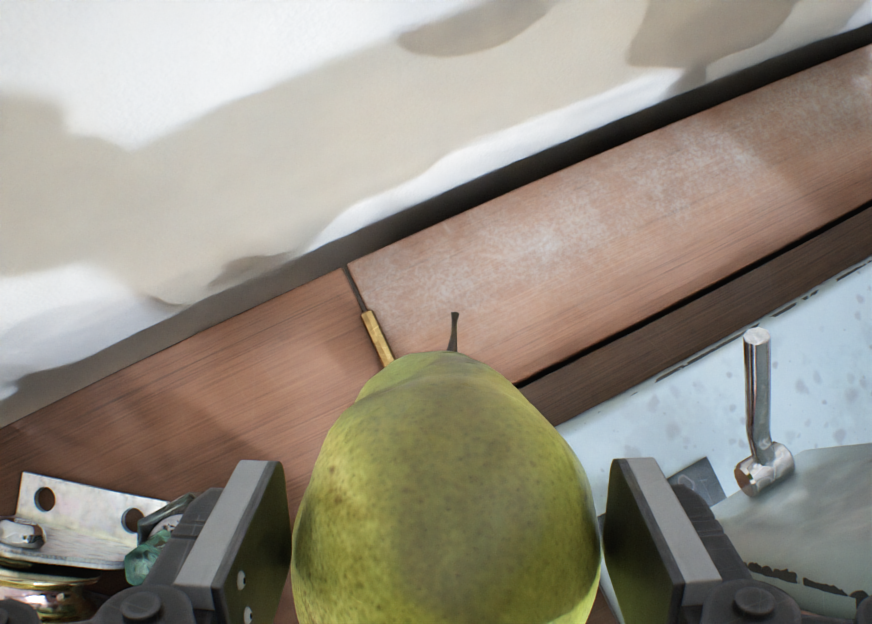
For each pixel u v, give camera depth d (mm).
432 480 104
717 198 392
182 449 351
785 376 342
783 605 75
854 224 392
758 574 146
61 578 255
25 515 334
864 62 421
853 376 343
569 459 117
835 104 412
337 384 362
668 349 370
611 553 116
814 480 171
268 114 245
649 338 371
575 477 115
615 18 292
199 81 208
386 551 101
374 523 103
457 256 379
